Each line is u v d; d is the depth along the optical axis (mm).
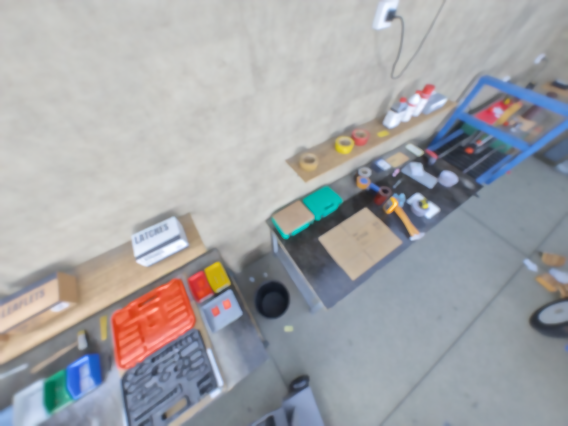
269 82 776
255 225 1588
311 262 1394
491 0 1159
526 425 1458
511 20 1461
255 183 1194
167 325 1162
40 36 414
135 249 845
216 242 1444
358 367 1680
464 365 1669
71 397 987
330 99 1028
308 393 1502
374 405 1545
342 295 1269
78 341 1133
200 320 1192
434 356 1709
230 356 1103
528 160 3025
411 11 900
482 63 1730
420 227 1527
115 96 553
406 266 2153
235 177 1061
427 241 2310
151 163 751
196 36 556
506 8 1308
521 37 1788
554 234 2325
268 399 1579
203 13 529
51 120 516
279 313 1920
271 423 1299
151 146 706
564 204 2560
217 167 943
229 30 587
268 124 924
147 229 899
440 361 1689
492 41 1537
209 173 943
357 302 1964
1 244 662
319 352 1744
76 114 535
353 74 988
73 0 404
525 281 2037
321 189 1678
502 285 2021
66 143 568
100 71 501
